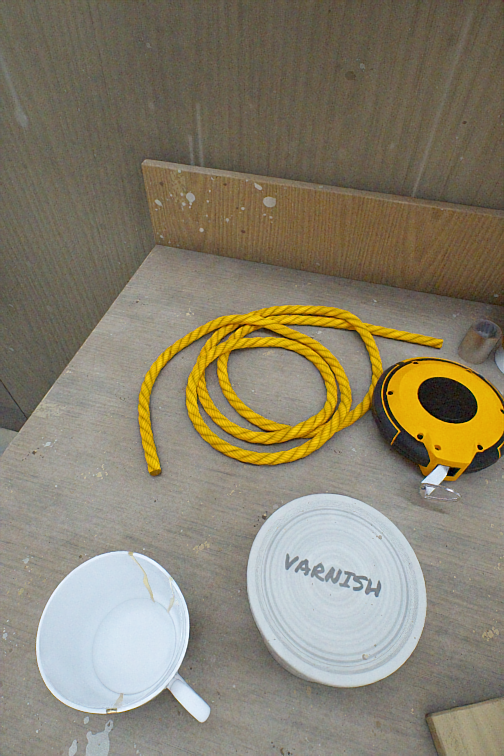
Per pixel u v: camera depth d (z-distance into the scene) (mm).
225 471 411
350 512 290
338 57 433
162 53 473
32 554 361
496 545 369
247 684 306
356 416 441
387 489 401
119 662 308
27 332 961
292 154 515
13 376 1136
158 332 529
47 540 368
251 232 586
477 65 408
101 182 618
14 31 498
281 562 269
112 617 322
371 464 417
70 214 677
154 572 285
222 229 596
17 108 569
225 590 345
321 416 427
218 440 419
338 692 303
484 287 552
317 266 598
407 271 565
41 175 637
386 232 533
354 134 481
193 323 540
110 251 712
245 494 397
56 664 254
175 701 299
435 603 340
